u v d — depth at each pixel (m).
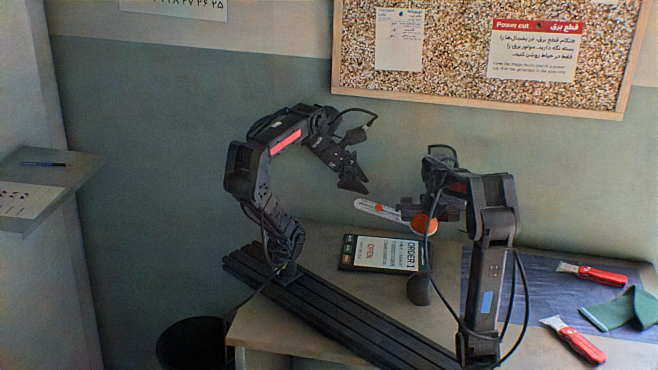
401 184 1.960
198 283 2.270
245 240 2.154
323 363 2.329
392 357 1.501
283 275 1.717
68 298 2.220
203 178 2.077
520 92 1.761
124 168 2.114
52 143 2.025
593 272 1.835
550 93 1.748
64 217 2.139
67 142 2.109
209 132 1.999
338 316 1.617
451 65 1.762
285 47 1.836
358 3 1.734
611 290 1.803
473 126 1.839
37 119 1.937
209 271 2.238
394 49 1.769
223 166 2.044
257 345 1.598
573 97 1.742
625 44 1.659
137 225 2.206
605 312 1.711
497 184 1.291
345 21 1.761
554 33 1.677
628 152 1.793
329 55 1.823
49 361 2.150
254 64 1.875
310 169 1.993
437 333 1.636
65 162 1.808
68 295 2.217
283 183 2.032
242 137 1.986
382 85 1.821
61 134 2.067
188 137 2.020
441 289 1.786
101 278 2.340
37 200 1.633
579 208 1.891
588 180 1.849
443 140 1.874
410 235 2.009
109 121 2.046
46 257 2.064
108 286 2.350
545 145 1.826
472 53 1.738
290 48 1.835
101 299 2.384
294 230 1.684
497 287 1.317
